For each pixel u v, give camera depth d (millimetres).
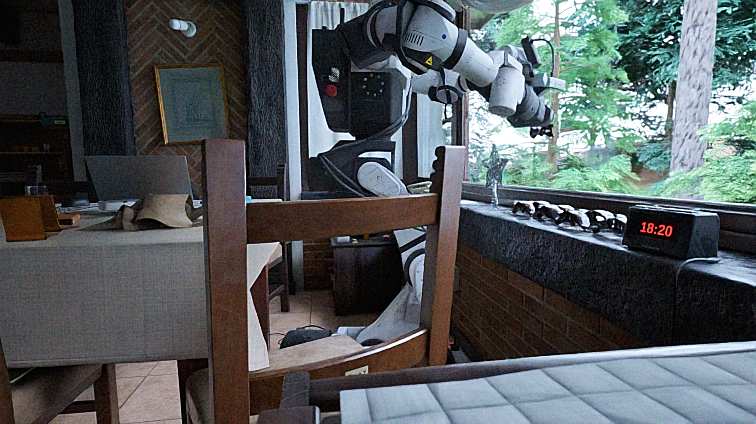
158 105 2832
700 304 614
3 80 4285
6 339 829
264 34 2764
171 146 2870
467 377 289
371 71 1169
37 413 875
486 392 169
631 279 751
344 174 1275
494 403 158
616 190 8635
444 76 1434
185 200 1102
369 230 611
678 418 143
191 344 888
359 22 983
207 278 526
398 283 2553
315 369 612
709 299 599
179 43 2810
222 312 531
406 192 1255
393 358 695
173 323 876
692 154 7328
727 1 12848
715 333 593
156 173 1565
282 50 2792
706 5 7022
